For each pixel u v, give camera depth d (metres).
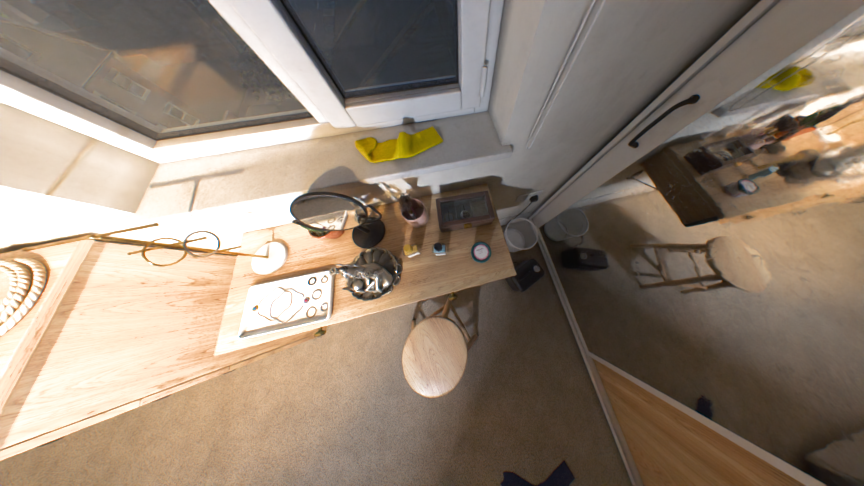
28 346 0.383
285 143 0.549
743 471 0.513
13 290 0.405
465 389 1.085
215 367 0.655
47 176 0.363
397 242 0.660
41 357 0.398
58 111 0.365
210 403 1.041
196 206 0.466
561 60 0.359
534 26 0.305
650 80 0.462
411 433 1.009
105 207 0.418
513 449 0.992
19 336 0.381
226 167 0.513
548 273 1.347
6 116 0.339
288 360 1.122
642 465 0.877
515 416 1.043
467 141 0.565
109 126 0.417
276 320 0.556
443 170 0.606
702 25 0.362
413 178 0.607
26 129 0.354
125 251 0.526
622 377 0.885
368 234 0.656
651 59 0.406
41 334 0.397
